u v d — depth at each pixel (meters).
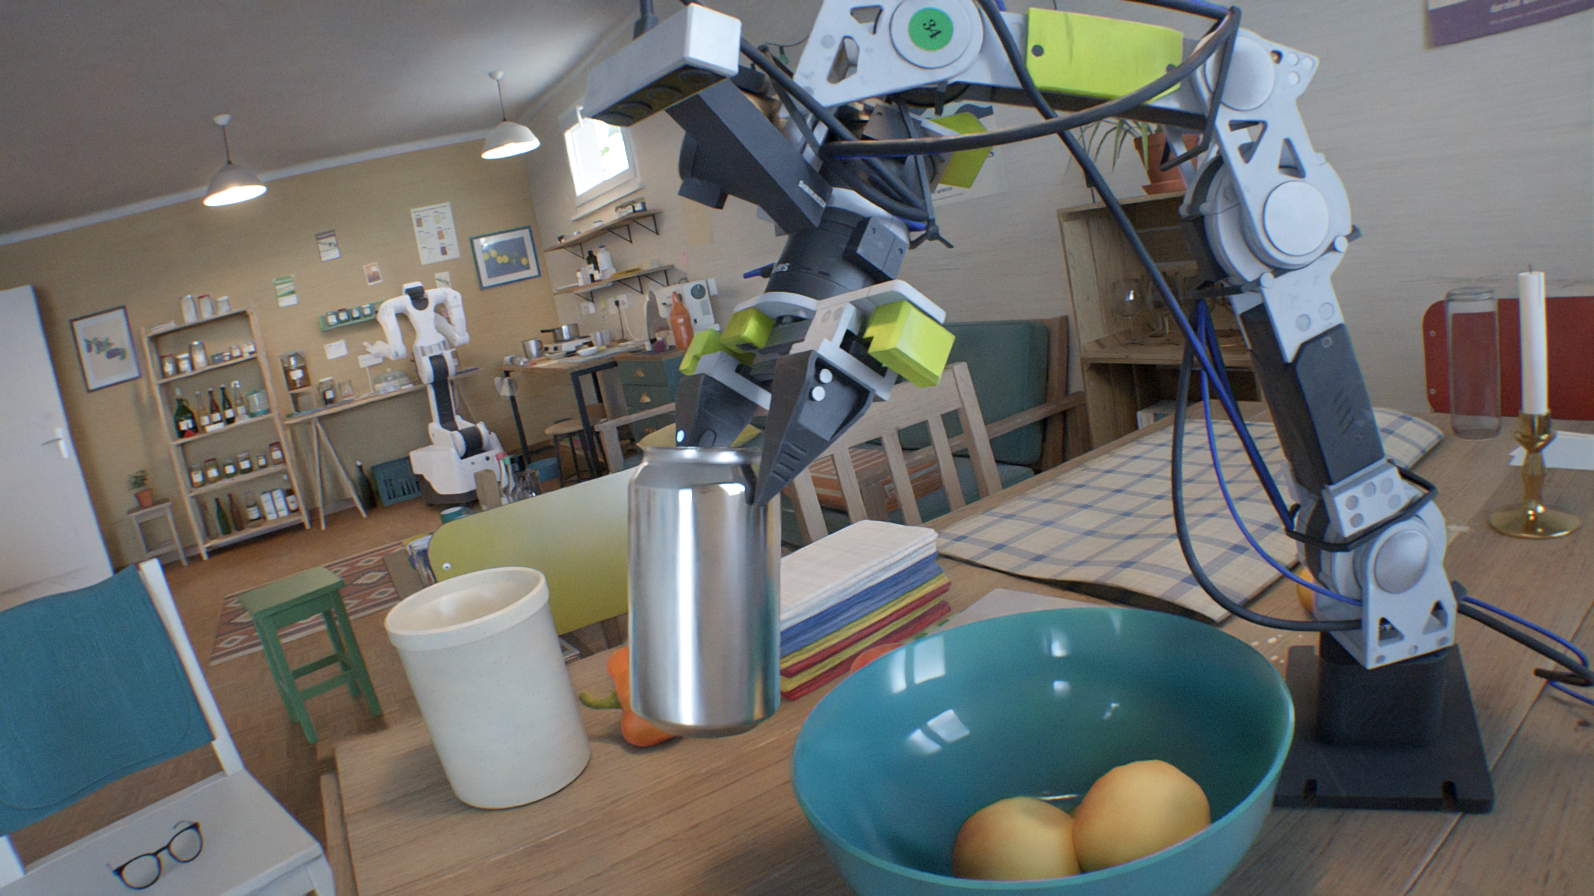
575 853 0.541
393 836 0.582
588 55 4.920
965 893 0.312
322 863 1.089
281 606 2.317
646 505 0.362
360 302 6.004
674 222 4.528
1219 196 0.399
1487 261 1.420
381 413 6.136
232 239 5.491
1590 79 1.181
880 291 0.353
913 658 0.526
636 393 4.317
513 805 0.604
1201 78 0.377
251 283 5.588
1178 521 0.446
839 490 2.301
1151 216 2.116
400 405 6.204
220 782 1.281
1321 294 0.402
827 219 0.408
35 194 4.098
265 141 4.784
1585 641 0.474
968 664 0.535
